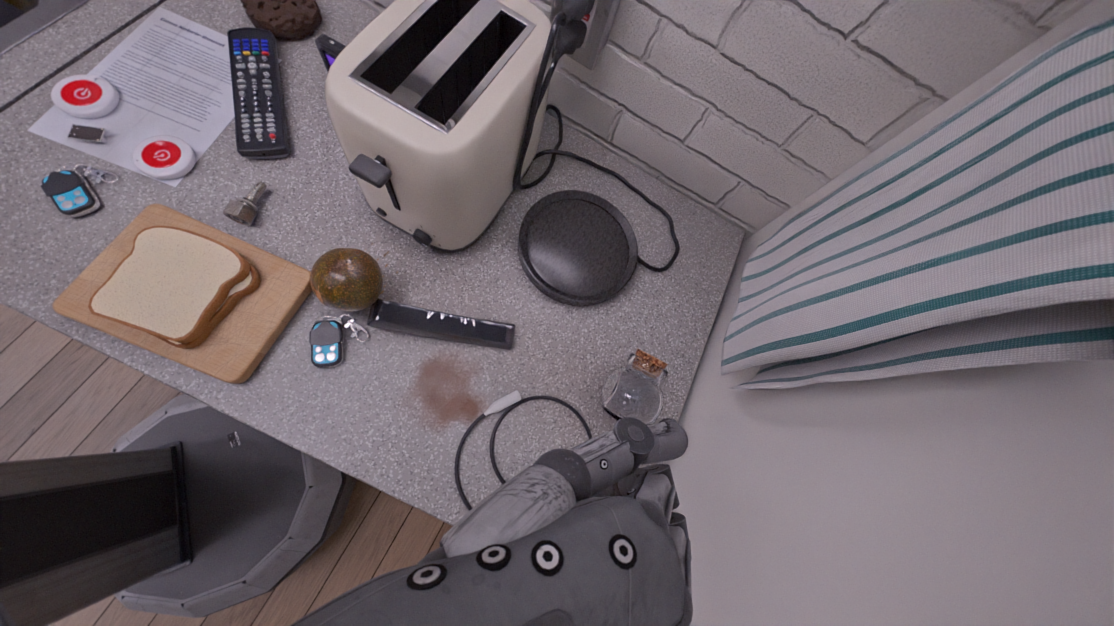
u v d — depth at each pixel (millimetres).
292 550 927
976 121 251
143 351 407
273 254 463
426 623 71
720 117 515
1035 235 182
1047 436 197
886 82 401
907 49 371
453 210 415
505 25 417
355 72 342
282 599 1071
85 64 472
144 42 496
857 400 310
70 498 655
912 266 233
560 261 532
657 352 547
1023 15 320
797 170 531
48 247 412
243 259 416
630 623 89
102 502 706
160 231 403
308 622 73
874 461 272
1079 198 175
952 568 205
